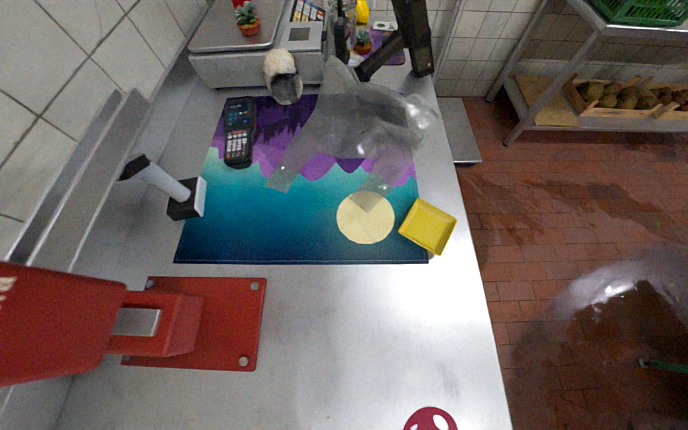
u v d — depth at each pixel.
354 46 0.697
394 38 0.527
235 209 0.461
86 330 0.138
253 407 0.321
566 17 1.283
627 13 0.876
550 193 1.419
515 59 1.454
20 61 0.289
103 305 0.150
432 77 1.569
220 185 0.487
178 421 0.313
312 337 0.360
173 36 0.575
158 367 0.335
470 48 1.474
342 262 0.411
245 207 0.462
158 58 0.530
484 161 1.534
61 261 0.147
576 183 1.448
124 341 0.207
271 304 0.383
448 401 0.320
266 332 0.364
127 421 0.313
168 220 0.454
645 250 1.243
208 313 0.367
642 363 0.996
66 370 0.126
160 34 0.533
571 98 1.491
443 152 0.514
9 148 0.282
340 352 0.351
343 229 0.438
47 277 0.120
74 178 0.157
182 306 0.226
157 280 0.391
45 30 0.314
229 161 0.469
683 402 0.931
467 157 1.440
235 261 0.414
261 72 0.572
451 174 0.488
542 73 1.613
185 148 0.536
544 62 1.538
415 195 0.466
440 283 0.392
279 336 0.362
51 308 0.121
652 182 1.442
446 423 0.308
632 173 1.475
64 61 0.341
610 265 1.213
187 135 0.554
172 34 0.571
